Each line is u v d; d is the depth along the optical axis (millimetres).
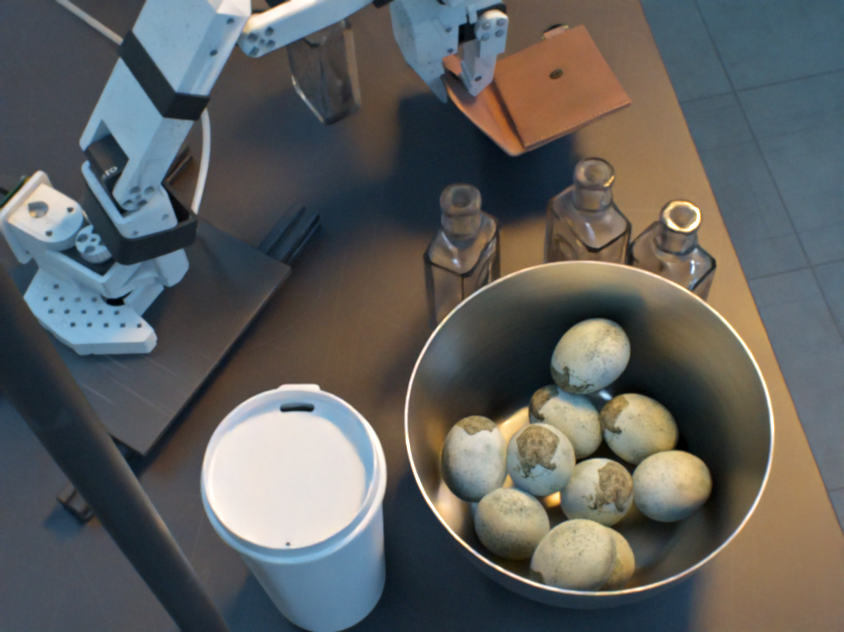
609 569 702
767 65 2032
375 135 938
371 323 862
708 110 1995
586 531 703
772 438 693
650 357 797
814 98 1996
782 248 1867
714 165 1944
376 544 685
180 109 697
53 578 786
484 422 757
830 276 1840
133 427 804
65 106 966
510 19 985
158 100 695
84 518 796
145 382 819
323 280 880
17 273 864
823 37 2054
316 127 945
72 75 981
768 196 1912
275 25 693
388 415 828
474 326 769
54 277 843
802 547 771
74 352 832
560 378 771
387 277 879
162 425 804
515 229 892
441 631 758
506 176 914
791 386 1759
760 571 766
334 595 692
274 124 948
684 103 2004
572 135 929
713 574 766
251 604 772
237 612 770
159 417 806
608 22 979
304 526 625
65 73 982
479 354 789
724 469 760
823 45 2046
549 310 787
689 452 793
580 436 775
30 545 797
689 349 770
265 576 666
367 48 979
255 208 912
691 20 2085
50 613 776
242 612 770
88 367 826
